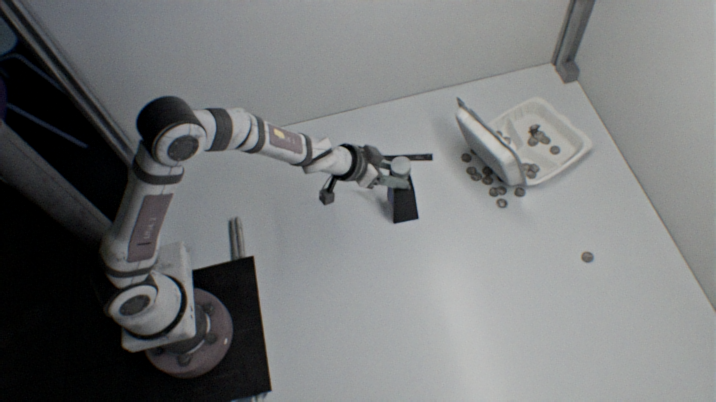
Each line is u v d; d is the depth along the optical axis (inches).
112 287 30.18
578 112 50.14
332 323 42.21
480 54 50.39
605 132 48.68
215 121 26.30
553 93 51.59
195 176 50.99
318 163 33.60
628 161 46.57
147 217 27.50
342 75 48.77
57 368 77.52
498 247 44.03
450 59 50.08
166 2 38.40
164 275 35.47
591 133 48.79
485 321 41.02
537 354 39.37
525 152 47.70
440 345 40.45
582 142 46.70
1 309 83.40
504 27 48.03
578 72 50.94
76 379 76.39
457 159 48.86
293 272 44.81
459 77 52.57
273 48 44.27
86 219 30.88
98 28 38.96
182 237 47.68
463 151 49.24
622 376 37.96
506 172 41.31
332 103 51.75
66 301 82.94
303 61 46.25
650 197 44.54
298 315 42.84
